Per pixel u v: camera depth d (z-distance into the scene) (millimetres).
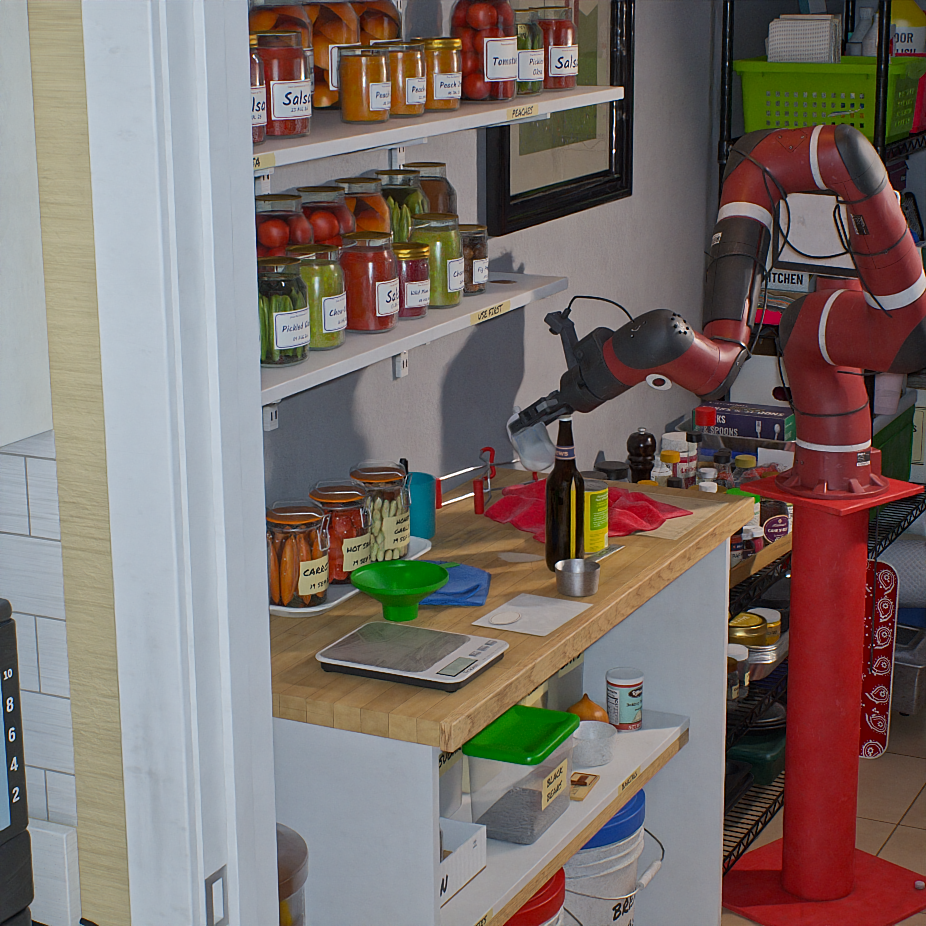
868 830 4292
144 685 1836
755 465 4201
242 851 1910
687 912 3750
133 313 1748
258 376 1879
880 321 3491
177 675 1816
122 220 1731
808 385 3716
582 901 3459
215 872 1890
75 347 1803
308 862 2597
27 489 1863
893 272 3406
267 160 2401
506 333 3742
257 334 1870
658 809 3728
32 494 1862
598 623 2936
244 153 1811
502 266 3698
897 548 4872
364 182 3000
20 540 1880
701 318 4680
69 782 1921
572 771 3421
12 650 1830
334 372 2596
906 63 4422
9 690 1832
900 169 5059
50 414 1828
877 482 3772
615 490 3481
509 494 3506
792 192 3365
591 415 4148
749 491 3816
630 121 4070
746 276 3265
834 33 4509
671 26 4324
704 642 3611
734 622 4165
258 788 1946
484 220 3611
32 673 1911
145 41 1681
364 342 2728
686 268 4558
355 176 3184
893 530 4821
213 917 1895
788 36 4525
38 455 1848
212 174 1749
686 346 3137
